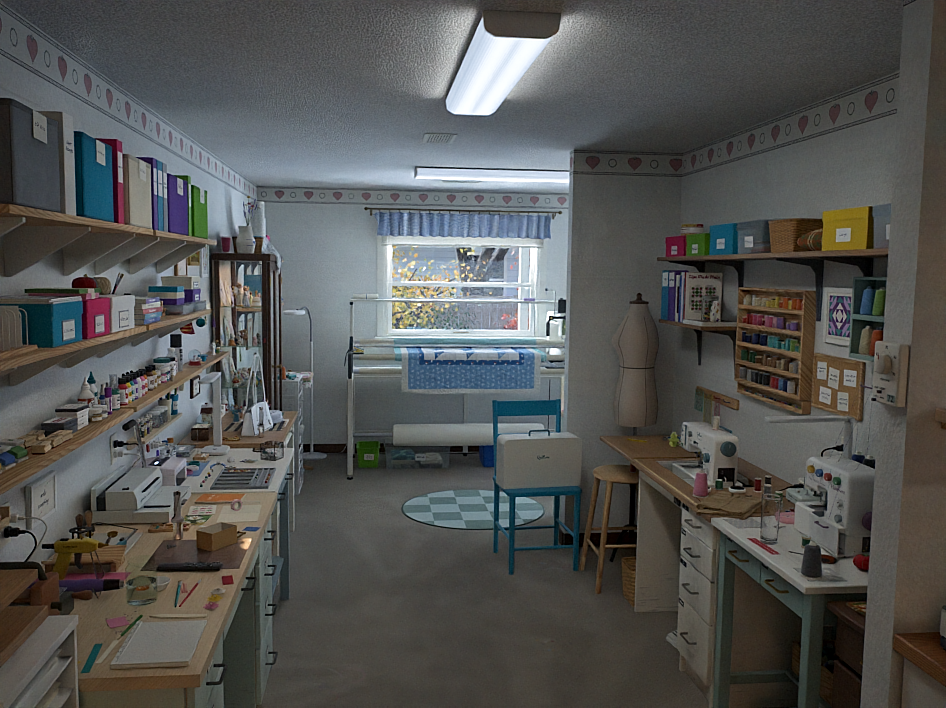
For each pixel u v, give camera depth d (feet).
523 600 14.230
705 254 13.652
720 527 10.114
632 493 16.296
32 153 6.280
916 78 5.758
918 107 5.736
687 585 11.287
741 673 10.498
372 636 12.759
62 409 8.465
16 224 6.250
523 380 22.335
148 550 8.918
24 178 6.113
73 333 7.477
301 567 15.654
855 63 9.409
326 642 12.533
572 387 16.717
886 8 7.457
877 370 5.984
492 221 24.776
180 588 7.847
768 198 12.918
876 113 10.147
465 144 15.885
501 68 8.929
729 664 10.392
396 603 14.029
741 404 13.845
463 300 23.638
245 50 9.203
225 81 10.758
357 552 16.522
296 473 20.621
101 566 8.132
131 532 9.260
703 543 10.839
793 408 11.868
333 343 25.079
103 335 8.312
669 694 11.126
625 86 10.734
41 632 5.705
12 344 6.592
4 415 7.686
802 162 11.899
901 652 5.906
